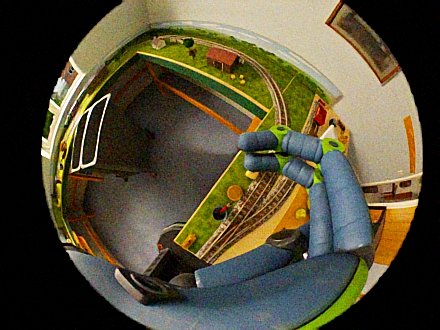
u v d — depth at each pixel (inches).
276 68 24.29
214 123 54.83
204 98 56.96
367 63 6.20
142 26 18.40
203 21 19.18
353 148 27.69
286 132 2.78
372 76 7.48
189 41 18.90
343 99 19.77
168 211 44.78
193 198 47.45
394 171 12.23
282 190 18.20
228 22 18.54
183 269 31.01
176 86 56.86
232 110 57.28
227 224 16.20
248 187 17.79
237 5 11.77
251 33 19.26
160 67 53.65
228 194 16.66
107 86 20.91
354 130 23.14
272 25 14.88
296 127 21.04
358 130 21.75
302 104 22.65
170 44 23.16
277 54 21.84
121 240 35.72
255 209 17.15
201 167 50.36
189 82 58.22
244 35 20.75
